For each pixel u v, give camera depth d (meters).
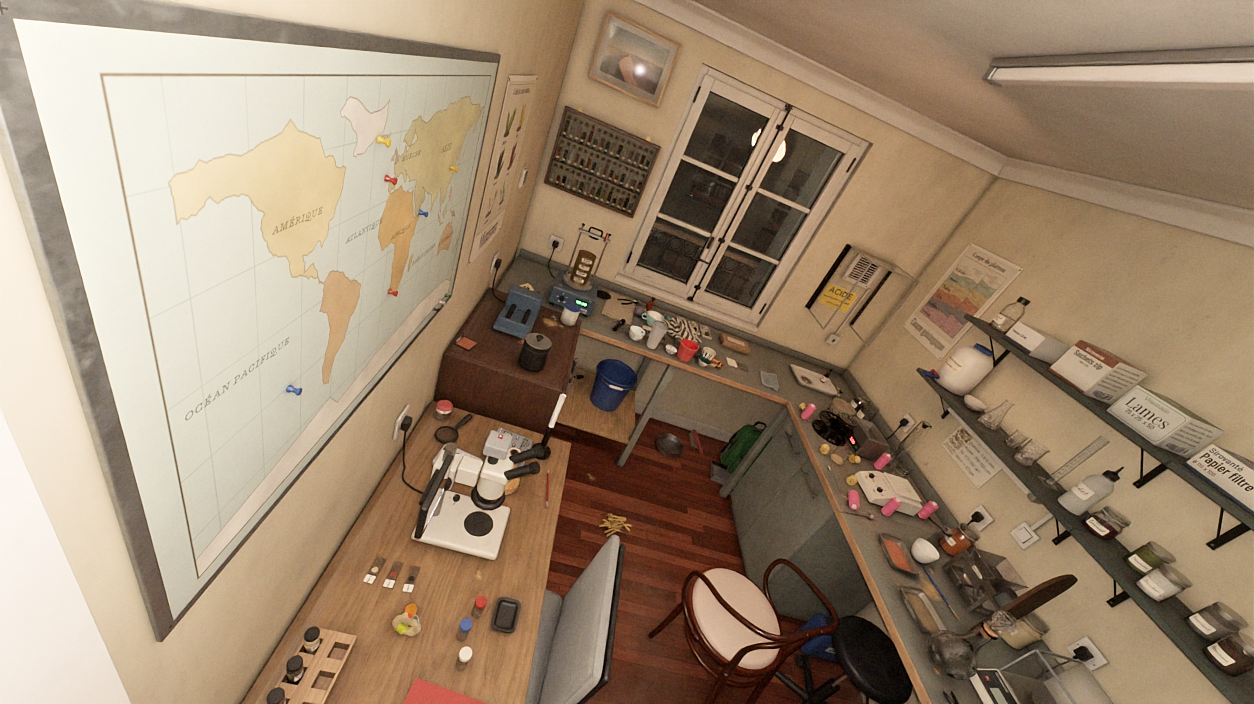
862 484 2.174
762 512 2.610
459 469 1.283
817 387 2.947
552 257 2.920
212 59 0.393
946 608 1.731
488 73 1.133
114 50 0.318
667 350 2.569
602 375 2.912
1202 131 1.072
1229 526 1.364
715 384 3.398
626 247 2.869
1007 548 1.911
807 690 2.124
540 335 1.841
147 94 0.350
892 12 1.205
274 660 1.026
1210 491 1.273
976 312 2.417
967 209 2.681
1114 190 1.933
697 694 2.025
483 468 1.265
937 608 1.713
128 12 0.319
